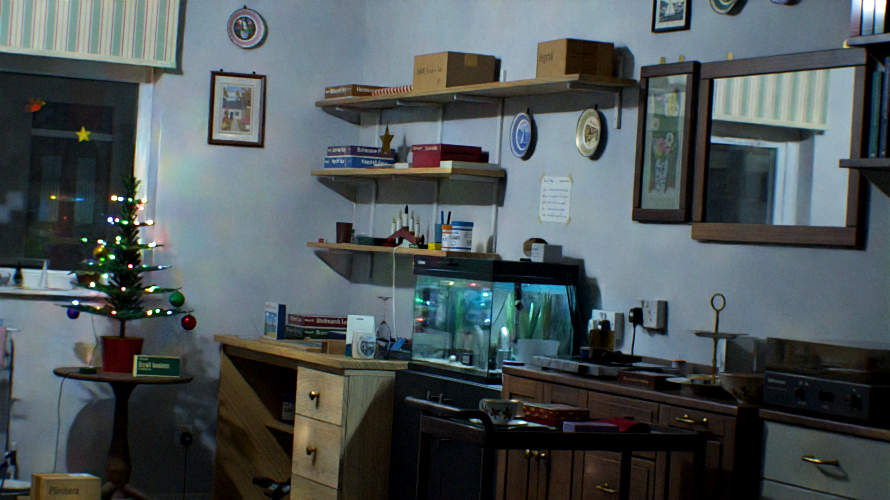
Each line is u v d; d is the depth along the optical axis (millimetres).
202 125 8033
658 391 5276
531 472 5841
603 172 6456
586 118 6542
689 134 5960
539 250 6521
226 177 8082
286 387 8140
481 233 7236
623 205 6330
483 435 4604
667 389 5378
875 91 4911
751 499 4914
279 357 7473
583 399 5586
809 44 5466
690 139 5961
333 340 7143
